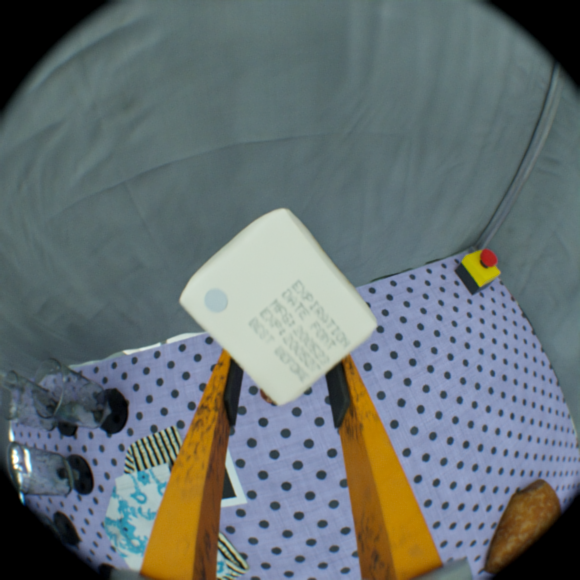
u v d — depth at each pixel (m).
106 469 0.217
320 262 0.056
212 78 0.115
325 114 0.165
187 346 0.351
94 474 0.205
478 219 0.394
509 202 0.337
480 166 0.268
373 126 0.183
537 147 0.220
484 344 0.346
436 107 0.176
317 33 0.101
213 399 0.059
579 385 0.213
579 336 0.227
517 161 0.274
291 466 0.256
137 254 0.209
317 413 0.299
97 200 0.147
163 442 0.260
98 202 0.149
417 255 0.414
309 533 0.197
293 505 0.223
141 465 0.223
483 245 0.443
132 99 0.101
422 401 0.301
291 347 0.056
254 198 0.215
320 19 0.091
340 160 0.209
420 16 0.084
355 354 0.348
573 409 0.217
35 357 0.237
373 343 0.357
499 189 0.331
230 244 0.056
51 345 0.242
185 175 0.169
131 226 0.180
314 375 0.057
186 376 0.323
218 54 0.101
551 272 0.290
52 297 0.191
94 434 0.246
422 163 0.240
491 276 0.369
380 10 0.084
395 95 0.157
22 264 0.137
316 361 0.057
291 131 0.168
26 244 0.126
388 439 0.051
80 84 0.066
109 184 0.140
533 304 0.351
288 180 0.207
